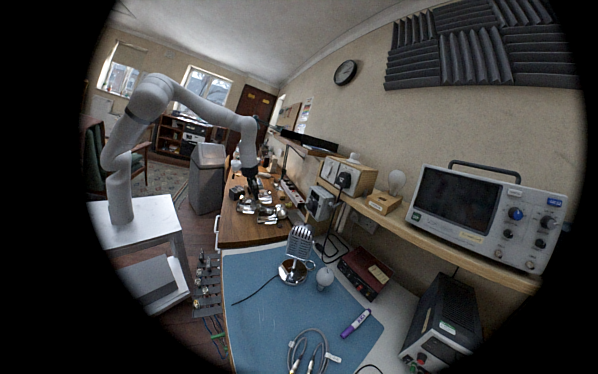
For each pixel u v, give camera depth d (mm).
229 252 273
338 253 449
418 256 316
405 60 537
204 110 263
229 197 573
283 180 1044
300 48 1404
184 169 1365
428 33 462
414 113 496
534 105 133
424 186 230
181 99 215
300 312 169
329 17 869
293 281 256
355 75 871
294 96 1853
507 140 204
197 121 1951
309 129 1189
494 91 247
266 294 192
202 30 1013
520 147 167
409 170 460
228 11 788
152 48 927
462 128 333
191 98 233
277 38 1252
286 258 352
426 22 476
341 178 373
